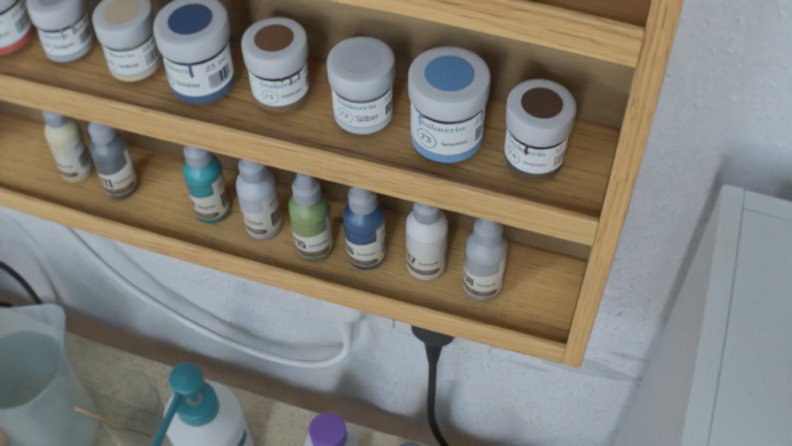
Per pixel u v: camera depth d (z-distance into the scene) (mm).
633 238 613
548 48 502
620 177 451
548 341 589
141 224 650
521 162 495
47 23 529
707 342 426
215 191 626
